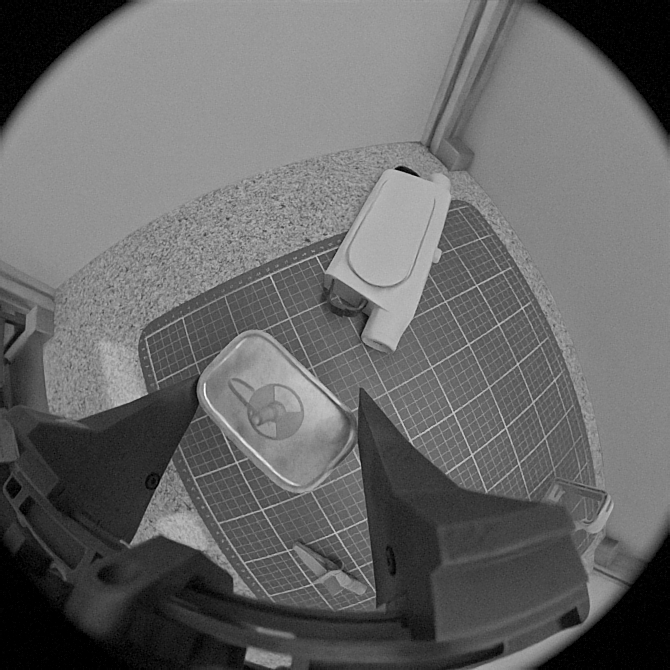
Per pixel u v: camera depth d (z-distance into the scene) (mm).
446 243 252
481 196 281
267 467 97
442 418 207
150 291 226
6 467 550
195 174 225
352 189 267
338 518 182
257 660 121
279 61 138
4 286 120
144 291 226
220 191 261
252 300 225
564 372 223
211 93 144
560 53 65
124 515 54
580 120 103
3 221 89
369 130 262
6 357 868
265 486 187
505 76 141
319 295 229
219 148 209
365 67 167
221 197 258
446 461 198
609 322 173
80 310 216
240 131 200
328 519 182
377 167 280
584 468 193
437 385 214
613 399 180
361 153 286
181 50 89
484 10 75
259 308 224
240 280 230
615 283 152
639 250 111
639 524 100
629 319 144
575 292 211
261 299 226
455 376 217
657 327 109
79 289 223
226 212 253
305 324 222
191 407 98
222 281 232
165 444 81
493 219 272
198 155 203
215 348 213
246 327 219
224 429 98
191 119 160
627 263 130
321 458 101
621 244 130
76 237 188
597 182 126
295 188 264
